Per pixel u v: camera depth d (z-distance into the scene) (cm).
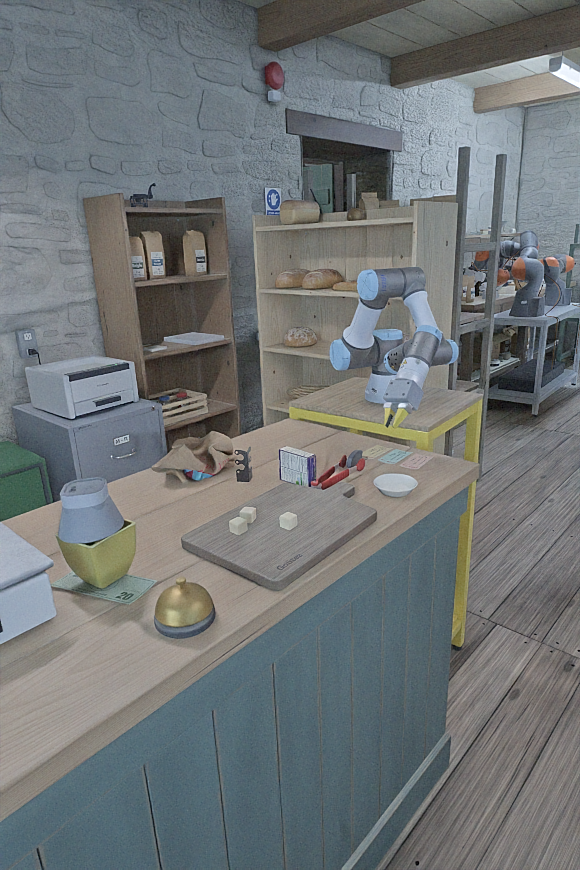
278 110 360.7
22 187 256.8
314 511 104.0
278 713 93.0
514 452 383.1
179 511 110.6
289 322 329.9
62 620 79.3
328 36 381.0
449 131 515.4
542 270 437.5
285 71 358.1
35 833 60.3
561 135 607.5
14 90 246.8
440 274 256.4
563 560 254.6
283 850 103.4
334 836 117.3
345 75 400.3
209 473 126.4
